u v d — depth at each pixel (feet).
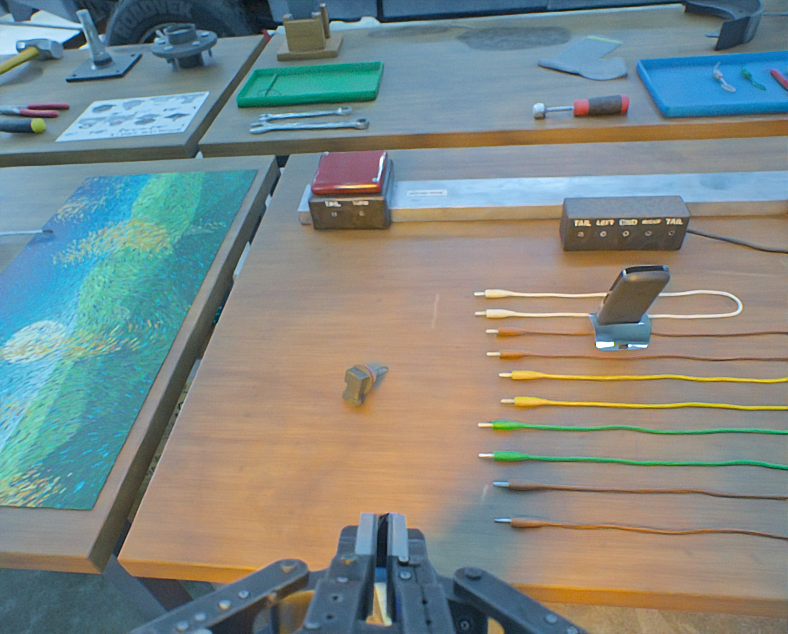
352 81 4.138
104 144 3.789
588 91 3.675
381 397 2.018
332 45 4.611
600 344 2.067
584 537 1.589
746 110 3.236
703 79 3.628
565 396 1.945
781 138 3.034
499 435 1.858
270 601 0.532
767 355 1.988
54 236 2.998
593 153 3.099
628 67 3.897
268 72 4.350
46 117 4.242
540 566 1.543
